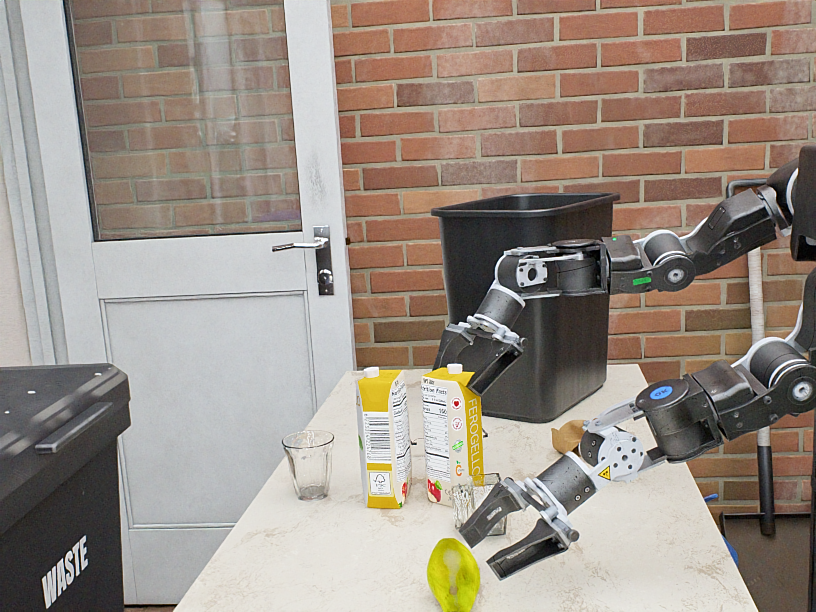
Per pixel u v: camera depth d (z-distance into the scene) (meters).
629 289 1.277
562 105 2.433
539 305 1.540
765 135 2.403
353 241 2.557
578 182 2.473
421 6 2.412
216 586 1.079
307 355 2.336
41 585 1.153
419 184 2.507
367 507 1.283
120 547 1.410
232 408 2.383
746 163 2.423
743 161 2.422
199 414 2.394
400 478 1.261
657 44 2.380
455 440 1.230
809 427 2.558
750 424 0.983
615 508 1.231
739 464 2.596
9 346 2.495
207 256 2.291
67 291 2.341
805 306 1.002
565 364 1.615
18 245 2.396
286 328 2.325
